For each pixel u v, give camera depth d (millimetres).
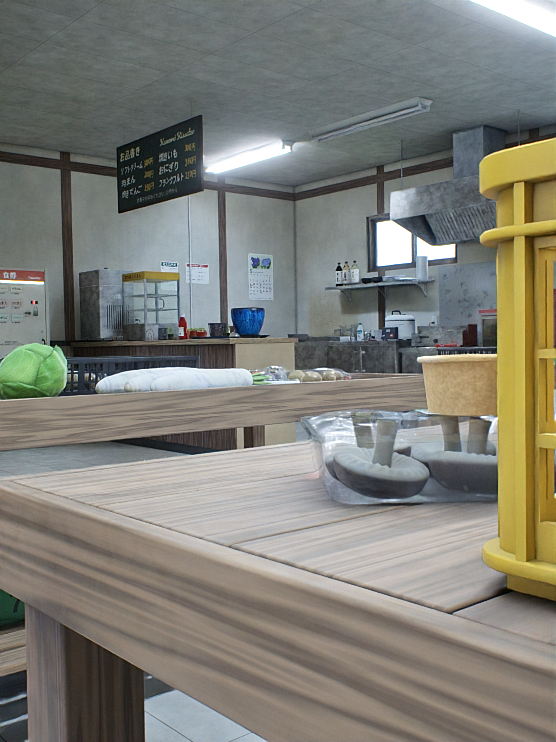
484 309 7557
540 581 270
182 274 8542
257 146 7572
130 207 6817
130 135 7103
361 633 282
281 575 317
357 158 8133
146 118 6582
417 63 5389
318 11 4519
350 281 8884
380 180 8486
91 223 7854
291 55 5200
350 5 4446
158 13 4510
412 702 265
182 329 6416
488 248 7506
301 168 8553
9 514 521
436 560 335
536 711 230
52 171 7587
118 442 7213
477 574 314
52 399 1651
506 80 5772
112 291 7464
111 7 4420
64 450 6730
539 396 275
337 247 9018
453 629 254
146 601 393
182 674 371
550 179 268
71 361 2170
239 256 9024
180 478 554
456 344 7087
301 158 8092
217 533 389
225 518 423
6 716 1877
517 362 275
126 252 8107
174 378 1934
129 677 548
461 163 7140
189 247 8583
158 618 385
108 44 4959
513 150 272
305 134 7167
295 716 311
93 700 531
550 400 316
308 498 474
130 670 548
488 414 469
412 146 7672
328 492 492
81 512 446
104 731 536
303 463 614
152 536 388
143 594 395
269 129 6981
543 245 271
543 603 279
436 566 326
